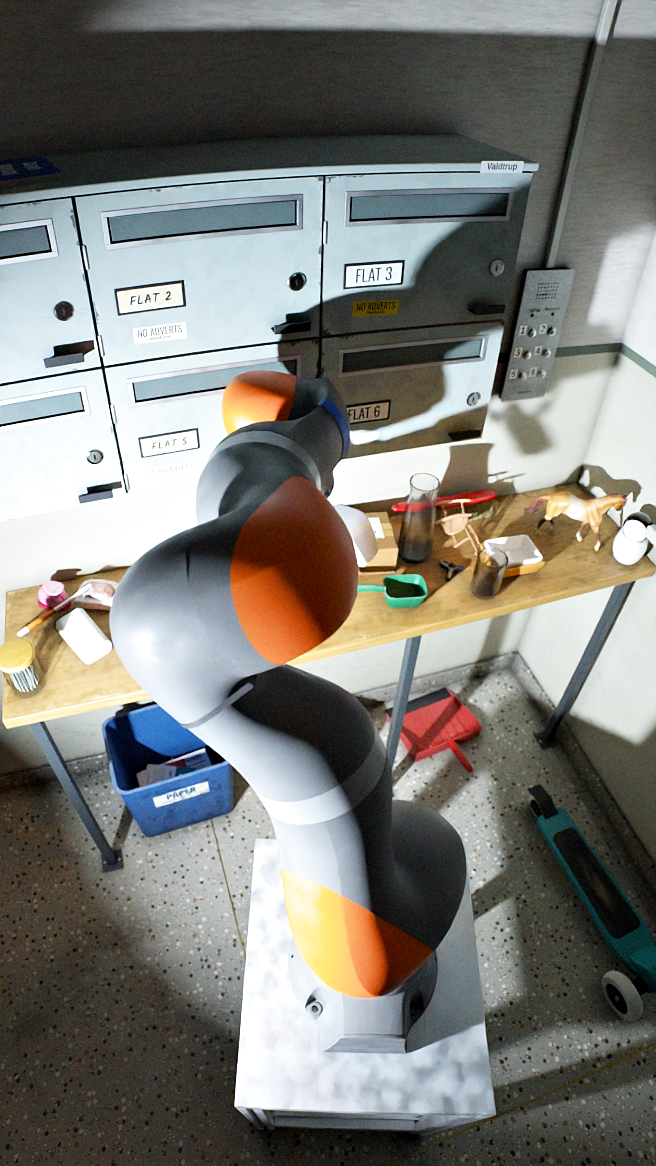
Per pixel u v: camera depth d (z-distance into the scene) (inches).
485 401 45.09
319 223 33.46
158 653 20.64
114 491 41.11
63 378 35.06
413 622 53.94
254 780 23.20
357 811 23.45
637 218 49.13
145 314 34.09
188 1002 59.20
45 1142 50.67
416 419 44.43
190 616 19.72
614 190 46.92
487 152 35.86
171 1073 54.64
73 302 32.43
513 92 40.09
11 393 34.64
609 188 46.70
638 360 55.99
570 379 58.82
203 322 35.42
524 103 40.76
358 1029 31.19
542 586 57.12
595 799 75.01
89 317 33.24
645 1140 51.25
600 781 73.73
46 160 31.95
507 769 78.63
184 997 59.53
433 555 59.89
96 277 31.94
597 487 65.67
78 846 70.64
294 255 34.30
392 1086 33.76
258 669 20.95
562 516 64.37
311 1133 51.55
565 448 64.82
